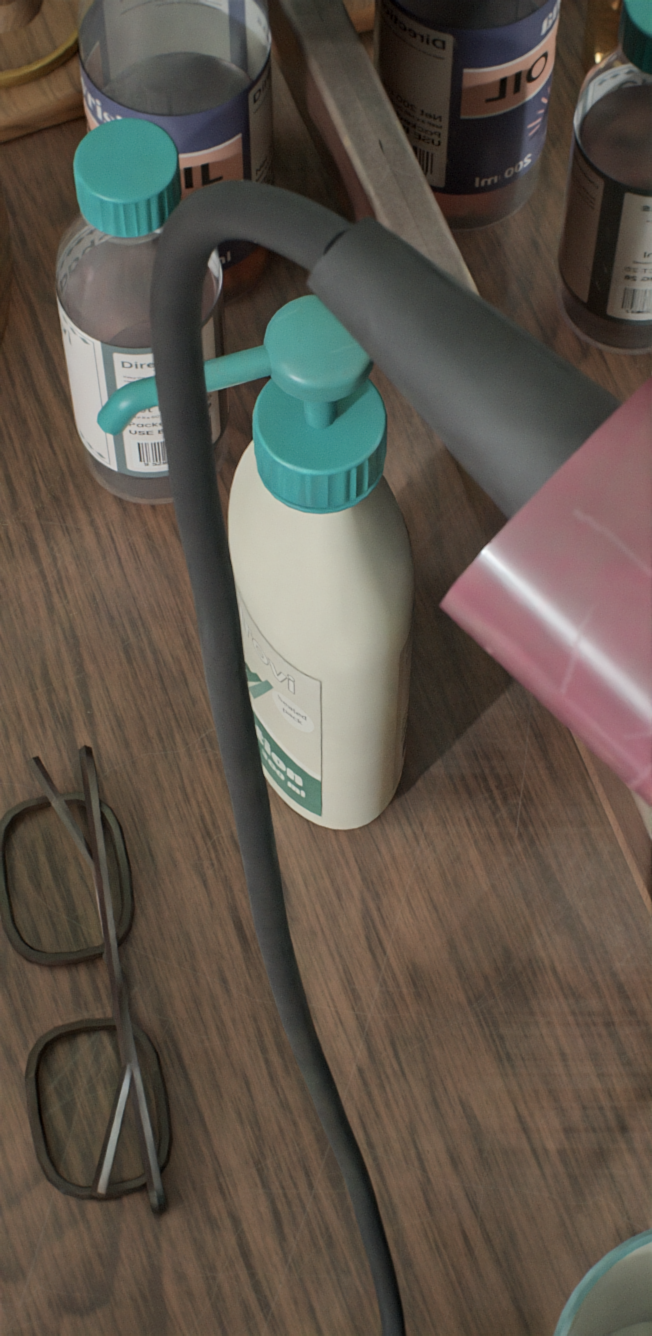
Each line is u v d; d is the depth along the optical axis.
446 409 0.263
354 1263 0.757
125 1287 0.754
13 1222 0.761
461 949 0.795
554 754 0.819
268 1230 0.761
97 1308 0.751
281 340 0.631
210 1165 0.768
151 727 0.822
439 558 0.845
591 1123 0.774
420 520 0.851
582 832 0.810
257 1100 0.776
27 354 0.874
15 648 0.832
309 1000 0.788
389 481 0.856
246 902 0.800
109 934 0.773
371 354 0.268
